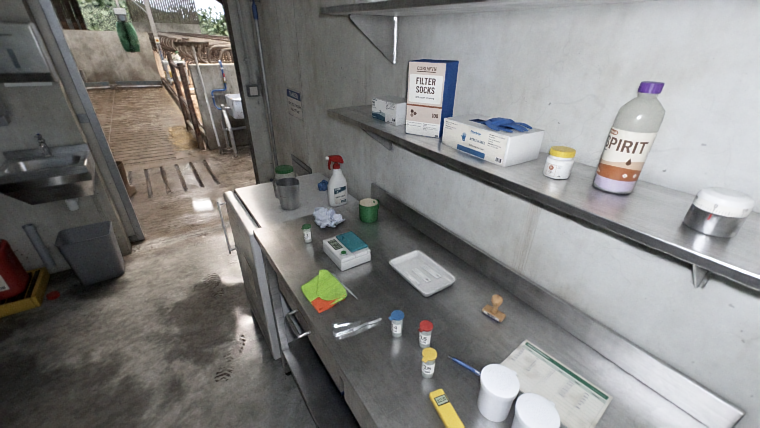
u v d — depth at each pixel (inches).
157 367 72.71
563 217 34.54
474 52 38.39
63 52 87.66
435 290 41.13
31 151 86.46
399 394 30.26
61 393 67.59
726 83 22.79
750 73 21.84
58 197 86.28
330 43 65.24
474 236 45.92
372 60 55.17
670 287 28.40
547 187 26.41
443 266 47.06
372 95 57.78
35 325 82.73
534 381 31.49
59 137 88.66
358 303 40.32
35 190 80.23
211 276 99.59
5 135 83.37
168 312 86.74
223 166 180.81
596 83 29.01
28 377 70.64
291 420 63.11
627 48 26.65
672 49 24.53
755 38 21.34
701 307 27.03
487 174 29.33
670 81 25.05
